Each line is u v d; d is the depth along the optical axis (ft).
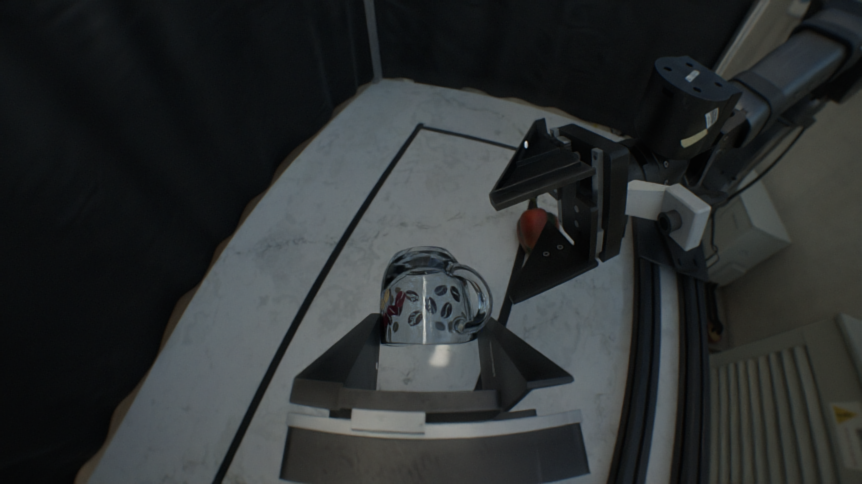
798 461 1.175
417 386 1.261
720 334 3.395
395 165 2.071
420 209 1.841
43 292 0.658
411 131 2.300
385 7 2.184
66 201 0.716
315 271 1.610
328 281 1.574
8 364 0.546
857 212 1.725
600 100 2.196
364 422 0.243
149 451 0.944
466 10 2.018
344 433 0.245
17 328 0.565
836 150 2.026
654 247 1.466
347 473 0.213
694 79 0.435
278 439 1.082
